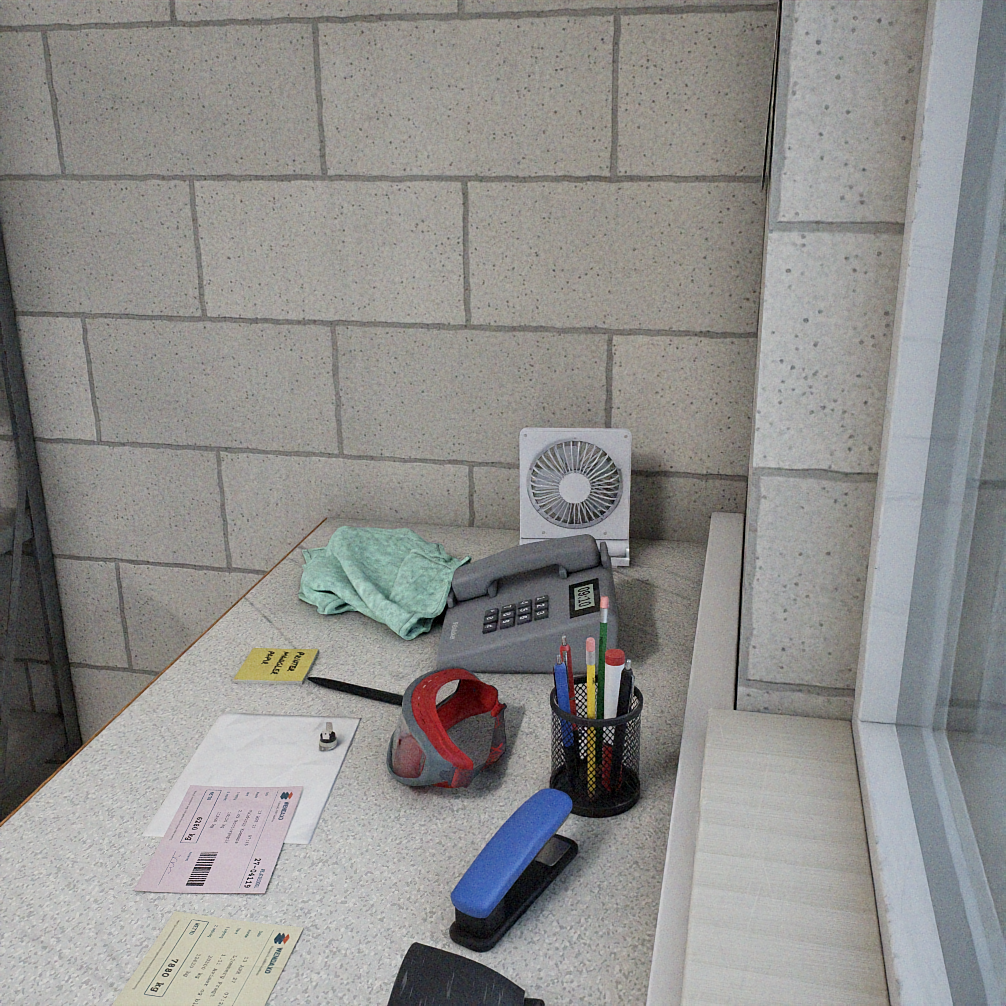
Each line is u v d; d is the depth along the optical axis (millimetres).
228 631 1346
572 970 812
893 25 814
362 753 1089
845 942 734
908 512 883
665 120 1432
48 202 1652
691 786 946
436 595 1391
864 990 694
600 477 1494
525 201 1503
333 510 1719
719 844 833
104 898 892
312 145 1540
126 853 946
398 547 1490
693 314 1505
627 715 960
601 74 1430
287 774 1054
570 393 1578
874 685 937
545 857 920
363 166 1534
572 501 1507
